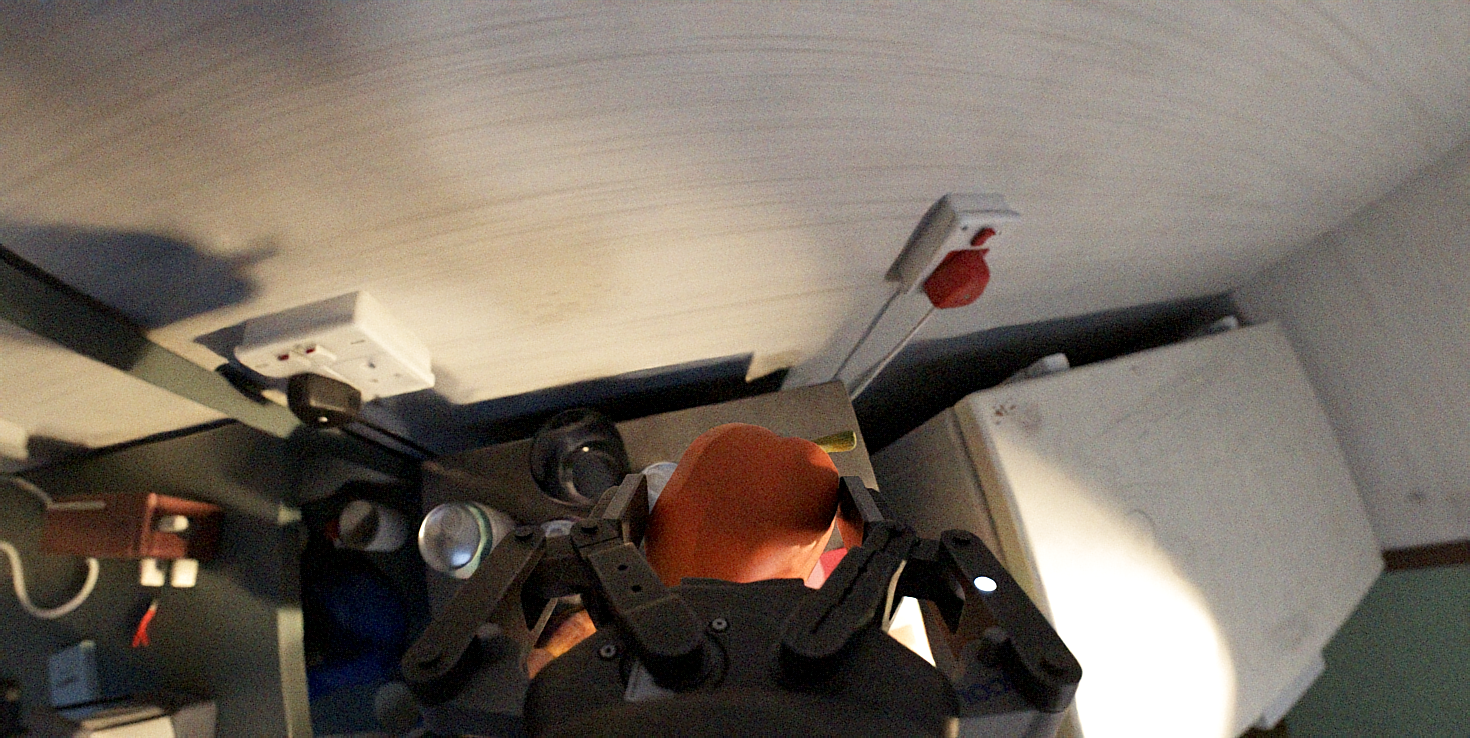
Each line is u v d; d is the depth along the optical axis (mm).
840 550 461
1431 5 162
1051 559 484
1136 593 478
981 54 229
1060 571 479
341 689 573
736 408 506
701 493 158
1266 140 335
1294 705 788
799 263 414
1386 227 520
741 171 291
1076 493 519
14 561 247
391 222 243
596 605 107
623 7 172
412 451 602
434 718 71
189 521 278
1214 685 439
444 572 315
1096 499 519
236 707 270
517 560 108
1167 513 524
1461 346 429
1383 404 577
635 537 151
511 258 310
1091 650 447
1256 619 479
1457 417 445
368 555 659
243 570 313
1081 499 517
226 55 123
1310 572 517
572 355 470
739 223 342
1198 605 479
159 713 211
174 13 99
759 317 496
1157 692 432
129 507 243
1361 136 336
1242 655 457
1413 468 526
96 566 278
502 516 374
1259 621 478
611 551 107
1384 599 605
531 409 575
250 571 315
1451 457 458
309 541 632
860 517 138
